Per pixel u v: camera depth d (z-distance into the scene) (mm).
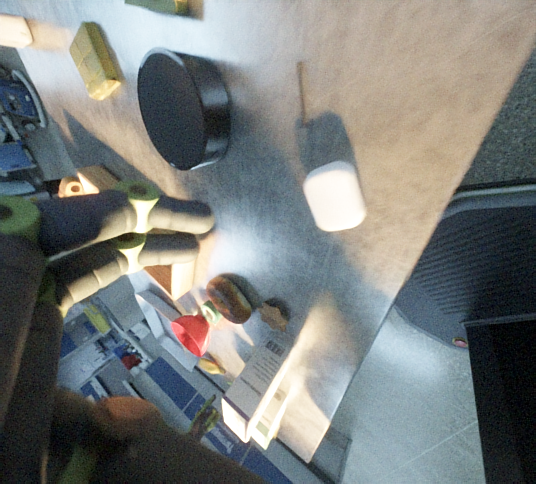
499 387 556
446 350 1128
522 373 548
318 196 186
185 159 239
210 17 188
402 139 152
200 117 199
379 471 2159
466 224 631
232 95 211
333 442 2189
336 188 174
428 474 1718
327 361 329
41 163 4137
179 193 346
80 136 463
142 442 53
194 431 648
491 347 643
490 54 114
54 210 56
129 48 261
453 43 119
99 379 5387
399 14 126
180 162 247
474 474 1430
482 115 125
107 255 74
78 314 6578
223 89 207
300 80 168
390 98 145
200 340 497
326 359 328
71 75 367
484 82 119
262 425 434
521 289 627
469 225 628
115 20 253
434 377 1251
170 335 853
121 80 297
